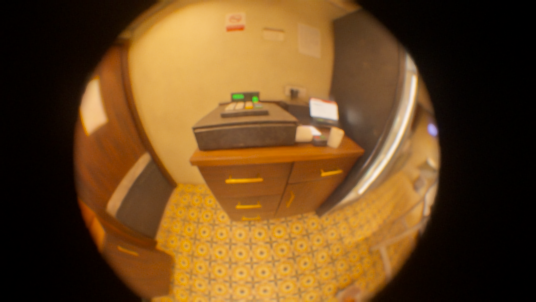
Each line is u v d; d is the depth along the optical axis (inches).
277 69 22.86
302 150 15.04
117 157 14.24
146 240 16.78
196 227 33.15
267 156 14.07
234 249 27.82
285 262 23.21
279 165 16.14
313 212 38.46
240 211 27.16
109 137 10.23
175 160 40.84
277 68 22.66
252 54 19.72
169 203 40.05
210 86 24.57
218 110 20.23
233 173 16.58
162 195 37.12
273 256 25.59
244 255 26.12
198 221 35.54
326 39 13.92
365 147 15.81
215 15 9.09
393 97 5.57
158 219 29.67
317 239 28.32
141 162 26.26
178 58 16.32
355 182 19.00
